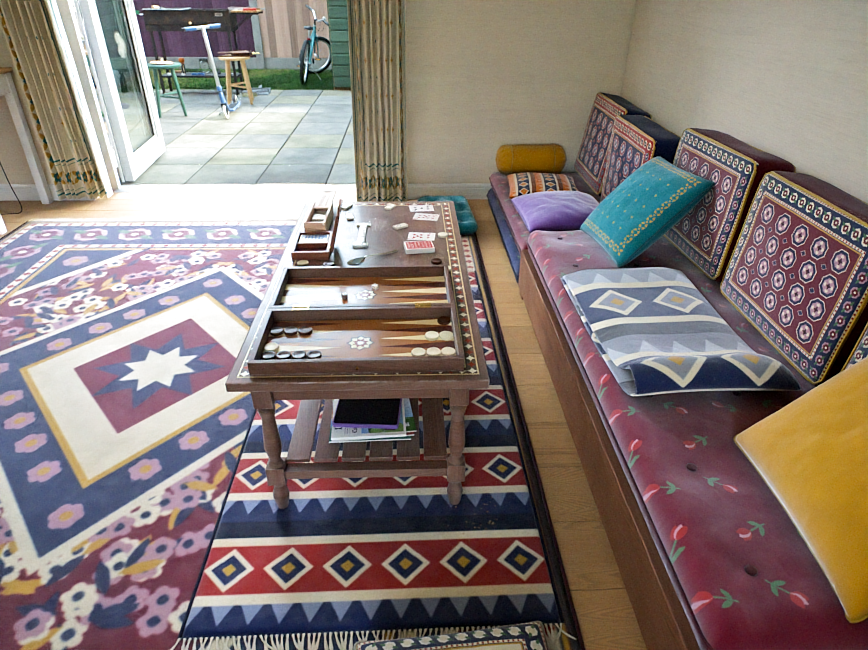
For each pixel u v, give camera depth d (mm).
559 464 1662
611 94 3239
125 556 1377
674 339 1568
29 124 3309
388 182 3363
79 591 1298
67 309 2375
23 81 3122
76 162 3392
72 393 1904
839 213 1383
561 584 1329
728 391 1442
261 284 2582
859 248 1307
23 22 2970
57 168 3357
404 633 1219
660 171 2078
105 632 1218
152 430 1754
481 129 3418
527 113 3382
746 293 1706
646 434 1301
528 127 3422
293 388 1244
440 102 3333
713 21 2322
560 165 3310
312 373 1258
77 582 1317
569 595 1302
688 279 1895
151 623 1236
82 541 1411
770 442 1159
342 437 1485
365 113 3214
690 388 1355
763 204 1654
